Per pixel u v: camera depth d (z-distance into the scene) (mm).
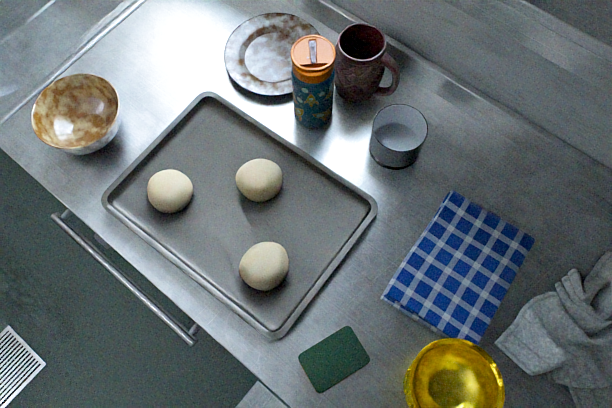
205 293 854
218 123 973
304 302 821
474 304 826
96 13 1445
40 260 1839
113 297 1779
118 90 1013
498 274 842
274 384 797
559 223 878
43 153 966
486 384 724
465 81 925
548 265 851
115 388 1666
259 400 789
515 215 886
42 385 1677
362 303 839
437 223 877
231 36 1031
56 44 1408
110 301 1774
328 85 853
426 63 939
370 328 823
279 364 807
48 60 1389
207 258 874
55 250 1851
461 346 725
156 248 864
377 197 908
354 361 774
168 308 1758
